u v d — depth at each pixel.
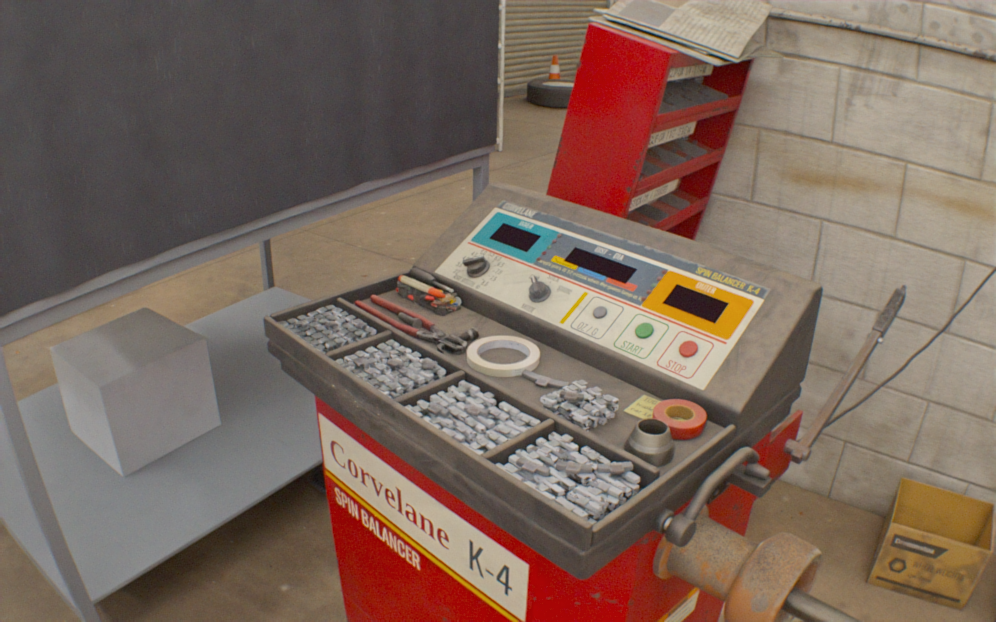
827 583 1.736
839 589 1.711
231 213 1.388
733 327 1.052
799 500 2.060
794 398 1.111
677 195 1.976
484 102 1.962
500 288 1.281
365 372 1.128
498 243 1.357
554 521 0.807
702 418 0.971
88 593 1.356
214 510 1.654
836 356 1.921
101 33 1.049
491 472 0.866
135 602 1.630
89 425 1.770
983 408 1.678
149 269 1.282
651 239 1.222
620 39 1.409
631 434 0.926
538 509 0.822
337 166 1.590
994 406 1.655
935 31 1.473
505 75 8.266
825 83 1.701
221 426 1.976
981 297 1.608
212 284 3.443
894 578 1.665
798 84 1.747
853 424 1.945
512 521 0.864
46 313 1.118
